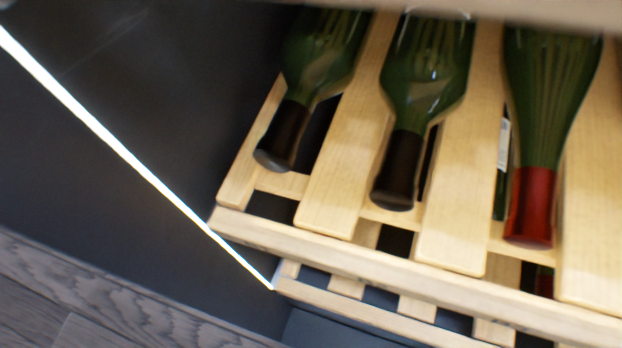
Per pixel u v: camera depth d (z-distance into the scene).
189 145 0.284
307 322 0.497
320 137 0.618
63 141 0.135
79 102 0.186
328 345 0.479
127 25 0.203
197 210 0.314
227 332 0.706
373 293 0.551
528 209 0.241
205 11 0.265
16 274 0.841
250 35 0.333
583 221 0.250
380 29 0.382
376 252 0.268
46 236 0.136
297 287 0.504
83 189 0.148
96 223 0.158
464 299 0.242
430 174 0.556
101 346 0.726
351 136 0.317
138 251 0.188
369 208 0.295
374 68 0.354
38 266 0.844
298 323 0.498
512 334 0.430
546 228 0.232
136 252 0.187
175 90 0.254
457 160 0.289
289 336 0.491
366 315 0.472
